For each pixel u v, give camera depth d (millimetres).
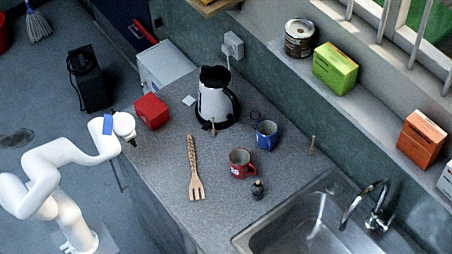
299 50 1696
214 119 2137
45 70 3664
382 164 1785
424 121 1403
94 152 3231
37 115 3421
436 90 1428
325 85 1660
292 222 2036
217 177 2035
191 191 1993
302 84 1963
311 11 1682
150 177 2044
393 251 1820
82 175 3133
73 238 1956
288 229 2054
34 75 3639
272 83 2152
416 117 1412
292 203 1955
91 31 3884
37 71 3661
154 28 2962
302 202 1979
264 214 1932
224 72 2055
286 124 2175
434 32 3147
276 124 2058
